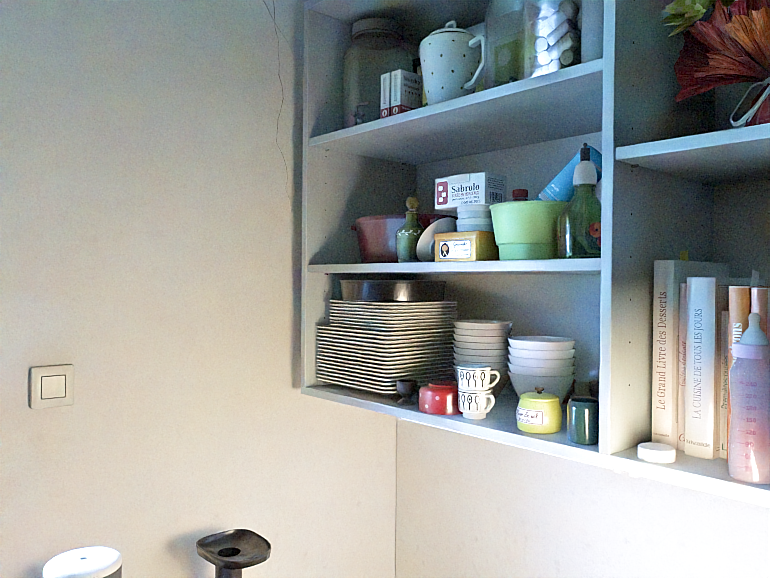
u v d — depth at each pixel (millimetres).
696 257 1123
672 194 1059
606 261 940
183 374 1395
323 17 1532
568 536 1397
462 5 1477
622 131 949
